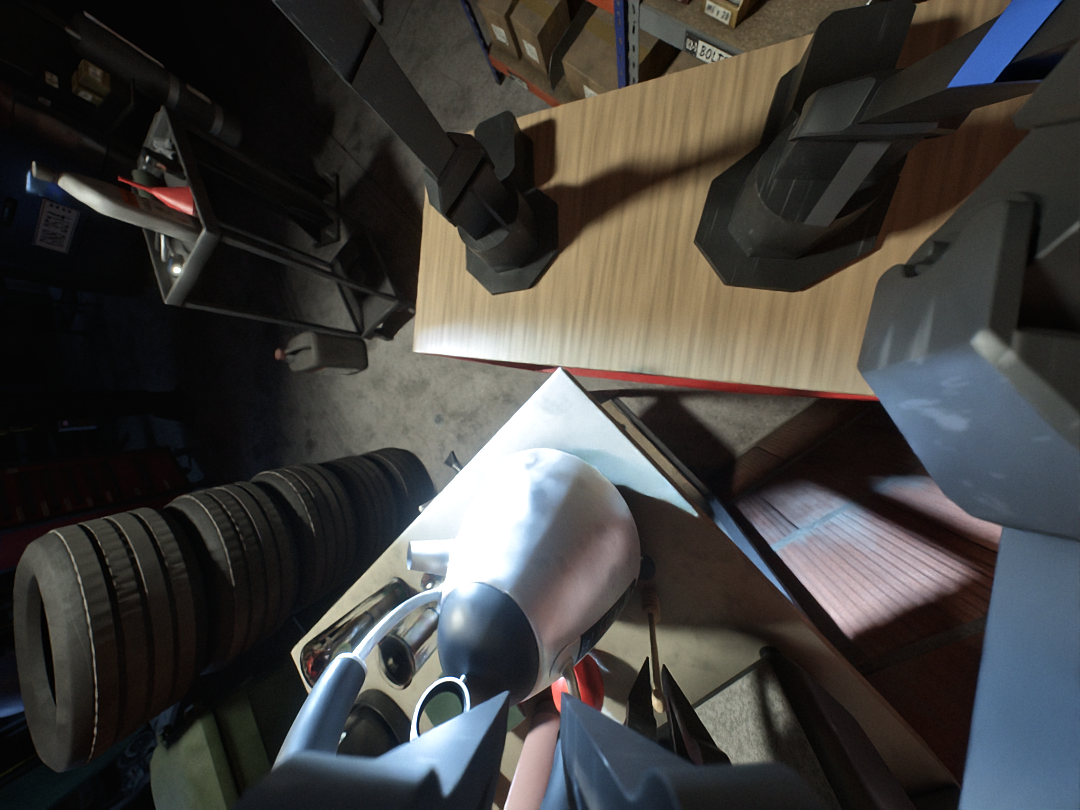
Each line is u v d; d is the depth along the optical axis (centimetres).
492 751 5.8
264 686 84.2
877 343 7.0
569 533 21.3
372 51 18.2
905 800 16.9
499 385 138.3
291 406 208.4
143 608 65.4
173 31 273.5
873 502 48.5
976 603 30.6
